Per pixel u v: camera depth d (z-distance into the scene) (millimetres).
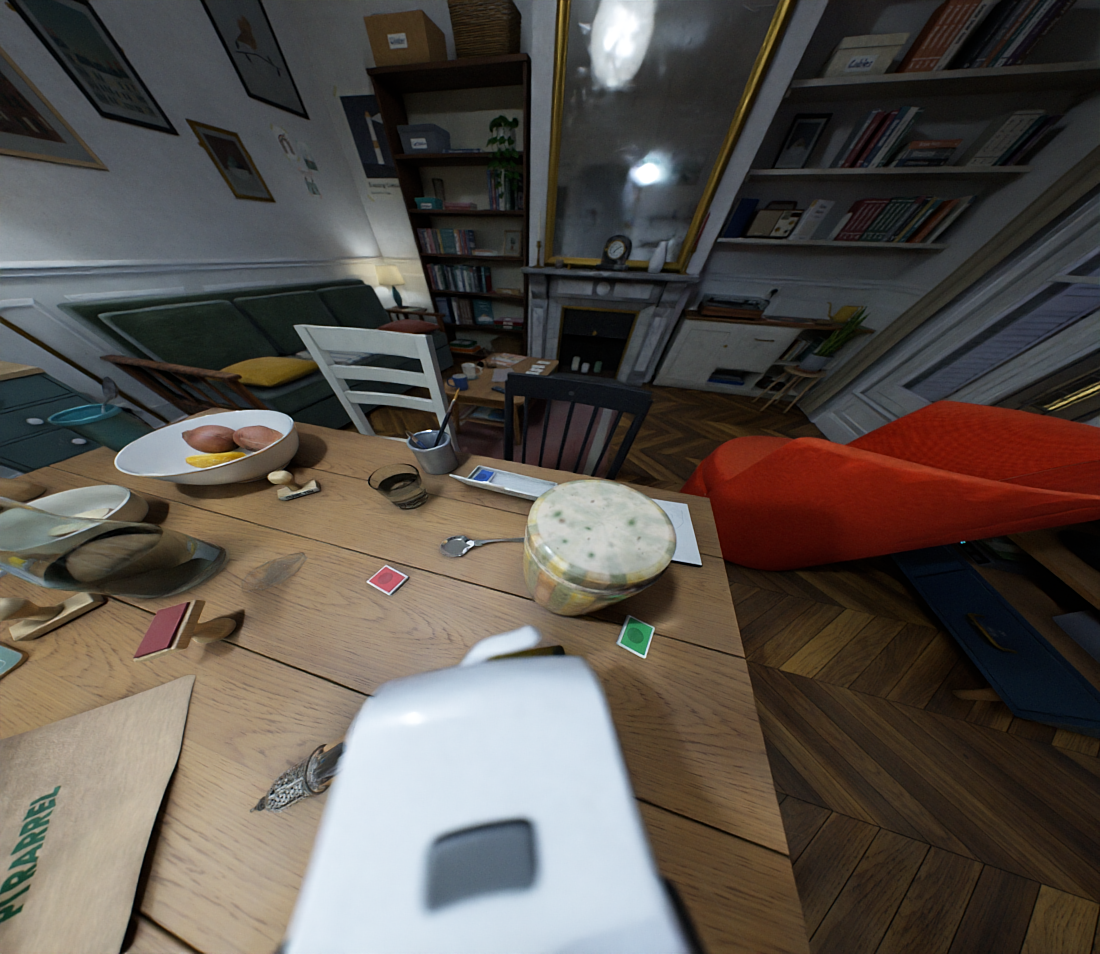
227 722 255
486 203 2060
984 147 1320
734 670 299
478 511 467
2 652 288
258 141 1624
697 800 227
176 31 1275
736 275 2049
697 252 1795
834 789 656
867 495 584
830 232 1767
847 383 1952
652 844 209
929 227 1542
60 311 1225
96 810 212
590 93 1390
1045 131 1250
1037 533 779
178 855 200
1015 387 1172
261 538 412
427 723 62
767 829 216
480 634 319
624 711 269
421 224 2175
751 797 229
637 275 1794
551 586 210
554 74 1360
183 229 1469
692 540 420
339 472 535
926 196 1464
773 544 867
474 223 2181
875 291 1942
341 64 1705
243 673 284
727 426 2035
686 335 2139
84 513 396
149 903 185
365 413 2029
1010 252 1217
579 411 2145
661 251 1733
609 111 1420
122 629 313
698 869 202
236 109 1510
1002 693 718
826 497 646
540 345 2495
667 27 1201
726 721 266
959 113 1345
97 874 188
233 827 210
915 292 1676
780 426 2059
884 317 1831
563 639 318
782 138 1527
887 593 1048
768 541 869
